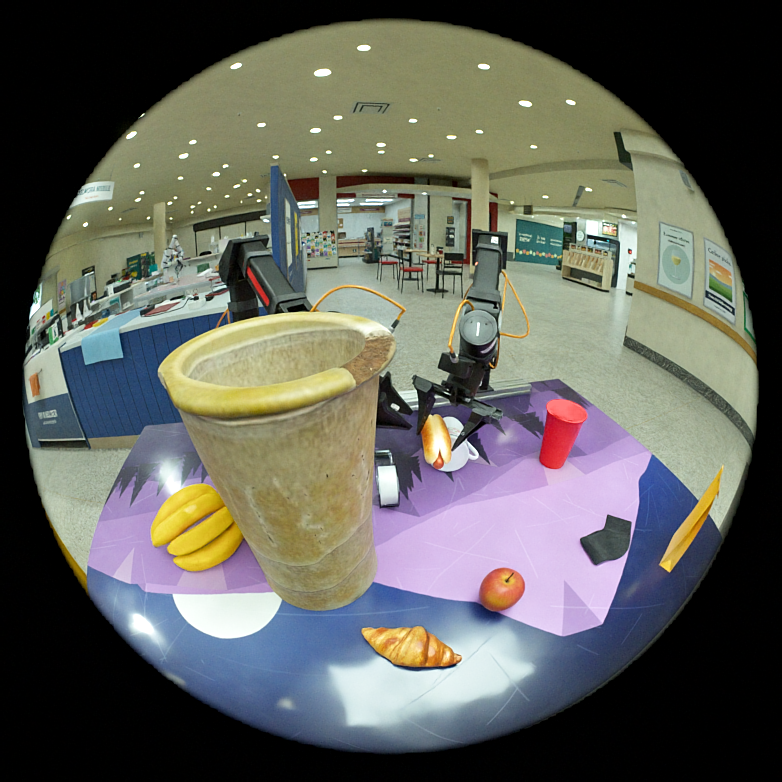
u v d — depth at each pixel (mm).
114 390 1552
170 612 307
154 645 225
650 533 425
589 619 310
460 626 350
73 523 958
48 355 1209
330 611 375
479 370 542
